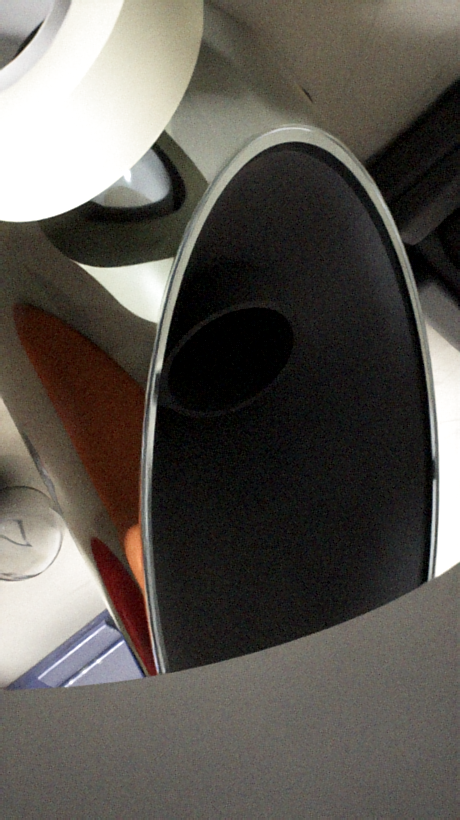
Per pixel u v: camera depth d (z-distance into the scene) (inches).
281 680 4.09
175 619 10.49
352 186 11.78
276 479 12.08
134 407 9.87
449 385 17.15
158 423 11.87
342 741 3.82
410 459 12.10
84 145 9.75
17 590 16.34
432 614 4.39
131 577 9.78
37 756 3.87
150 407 9.81
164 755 3.83
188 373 12.17
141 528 9.66
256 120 11.03
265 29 12.65
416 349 12.18
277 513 11.95
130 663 17.15
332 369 12.23
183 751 3.83
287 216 11.64
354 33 13.08
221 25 11.99
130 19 9.52
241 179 10.99
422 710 3.91
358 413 12.19
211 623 11.02
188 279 11.39
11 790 3.75
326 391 12.24
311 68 13.14
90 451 10.14
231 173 10.65
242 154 10.76
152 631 9.63
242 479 12.02
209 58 11.48
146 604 9.63
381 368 12.18
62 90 9.48
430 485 12.06
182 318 11.28
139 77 9.70
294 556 11.82
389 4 13.03
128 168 10.03
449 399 17.33
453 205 13.73
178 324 11.28
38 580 16.37
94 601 17.07
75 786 3.74
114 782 3.74
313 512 12.01
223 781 3.71
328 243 11.92
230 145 10.75
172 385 11.92
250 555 11.68
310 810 3.58
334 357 12.22
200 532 11.51
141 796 3.68
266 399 12.29
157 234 10.31
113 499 9.92
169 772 3.76
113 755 3.85
